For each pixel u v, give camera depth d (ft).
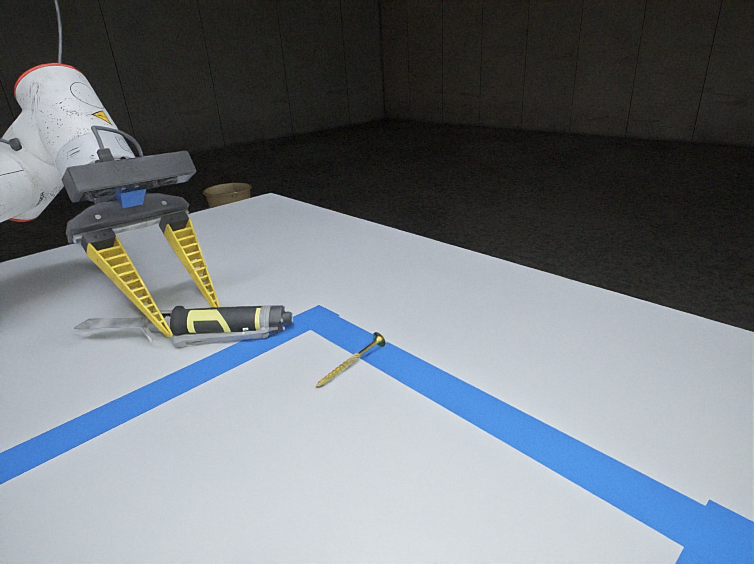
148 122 17.254
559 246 8.276
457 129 20.477
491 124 20.395
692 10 14.225
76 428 1.322
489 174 13.112
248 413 1.340
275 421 1.304
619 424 1.224
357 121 23.650
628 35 15.635
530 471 1.105
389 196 11.688
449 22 20.230
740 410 1.245
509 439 1.197
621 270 7.296
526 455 1.149
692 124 15.173
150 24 16.444
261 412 1.341
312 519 1.023
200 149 18.789
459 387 1.389
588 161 13.851
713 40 14.111
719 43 14.026
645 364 1.440
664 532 0.951
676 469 1.088
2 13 13.838
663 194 10.621
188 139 18.372
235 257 2.400
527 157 14.774
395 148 17.323
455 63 20.679
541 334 1.619
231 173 15.040
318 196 12.045
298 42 20.349
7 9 13.887
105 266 1.647
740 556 0.899
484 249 8.340
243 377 1.492
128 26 16.029
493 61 19.370
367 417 1.299
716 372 1.388
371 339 1.647
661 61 15.214
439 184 12.449
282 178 14.040
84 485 1.140
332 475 1.127
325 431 1.259
